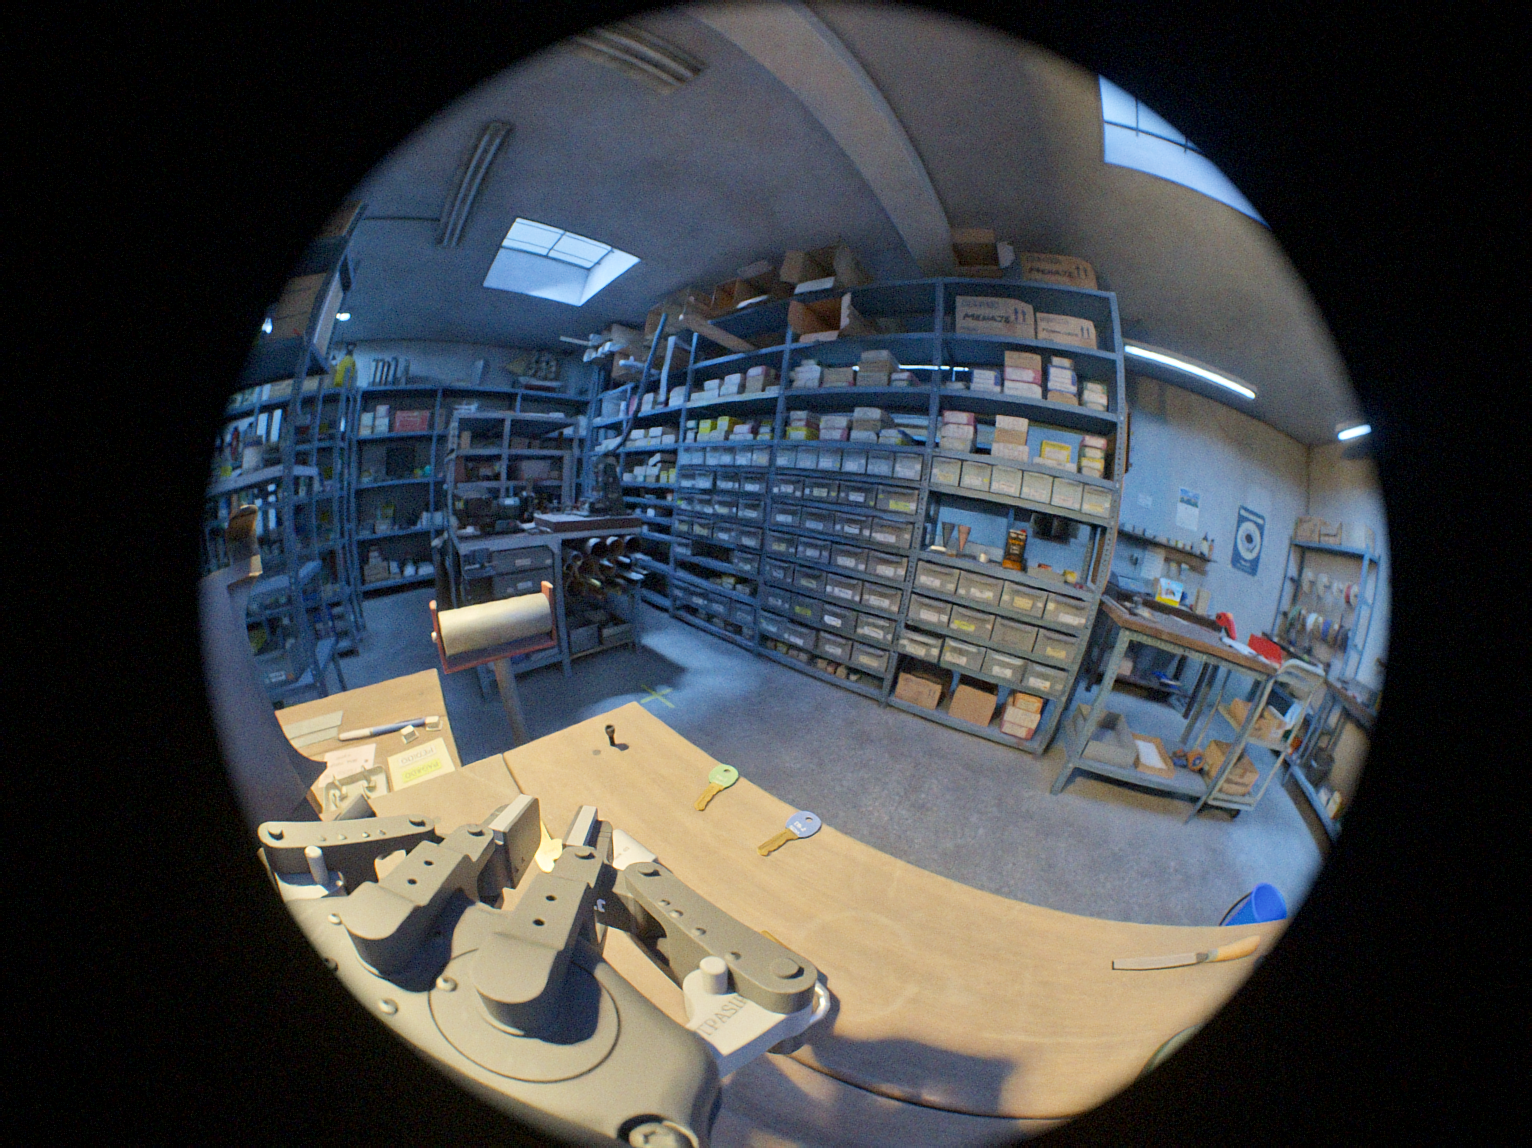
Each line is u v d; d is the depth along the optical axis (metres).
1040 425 1.588
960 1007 0.086
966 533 1.841
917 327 2.756
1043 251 1.126
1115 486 1.152
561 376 3.668
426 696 0.289
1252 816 0.552
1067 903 0.687
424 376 2.126
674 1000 0.090
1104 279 1.077
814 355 2.101
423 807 0.136
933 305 1.676
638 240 1.539
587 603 2.484
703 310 2.125
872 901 0.164
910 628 1.966
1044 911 0.135
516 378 3.159
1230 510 1.549
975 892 0.163
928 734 1.766
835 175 0.992
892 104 0.453
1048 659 1.452
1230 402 1.249
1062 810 1.141
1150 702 2.033
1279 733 0.513
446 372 2.349
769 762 1.476
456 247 0.903
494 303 1.848
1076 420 1.354
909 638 1.783
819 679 2.276
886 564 1.856
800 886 0.174
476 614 0.297
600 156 0.684
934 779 1.421
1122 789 1.179
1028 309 1.202
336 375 0.722
